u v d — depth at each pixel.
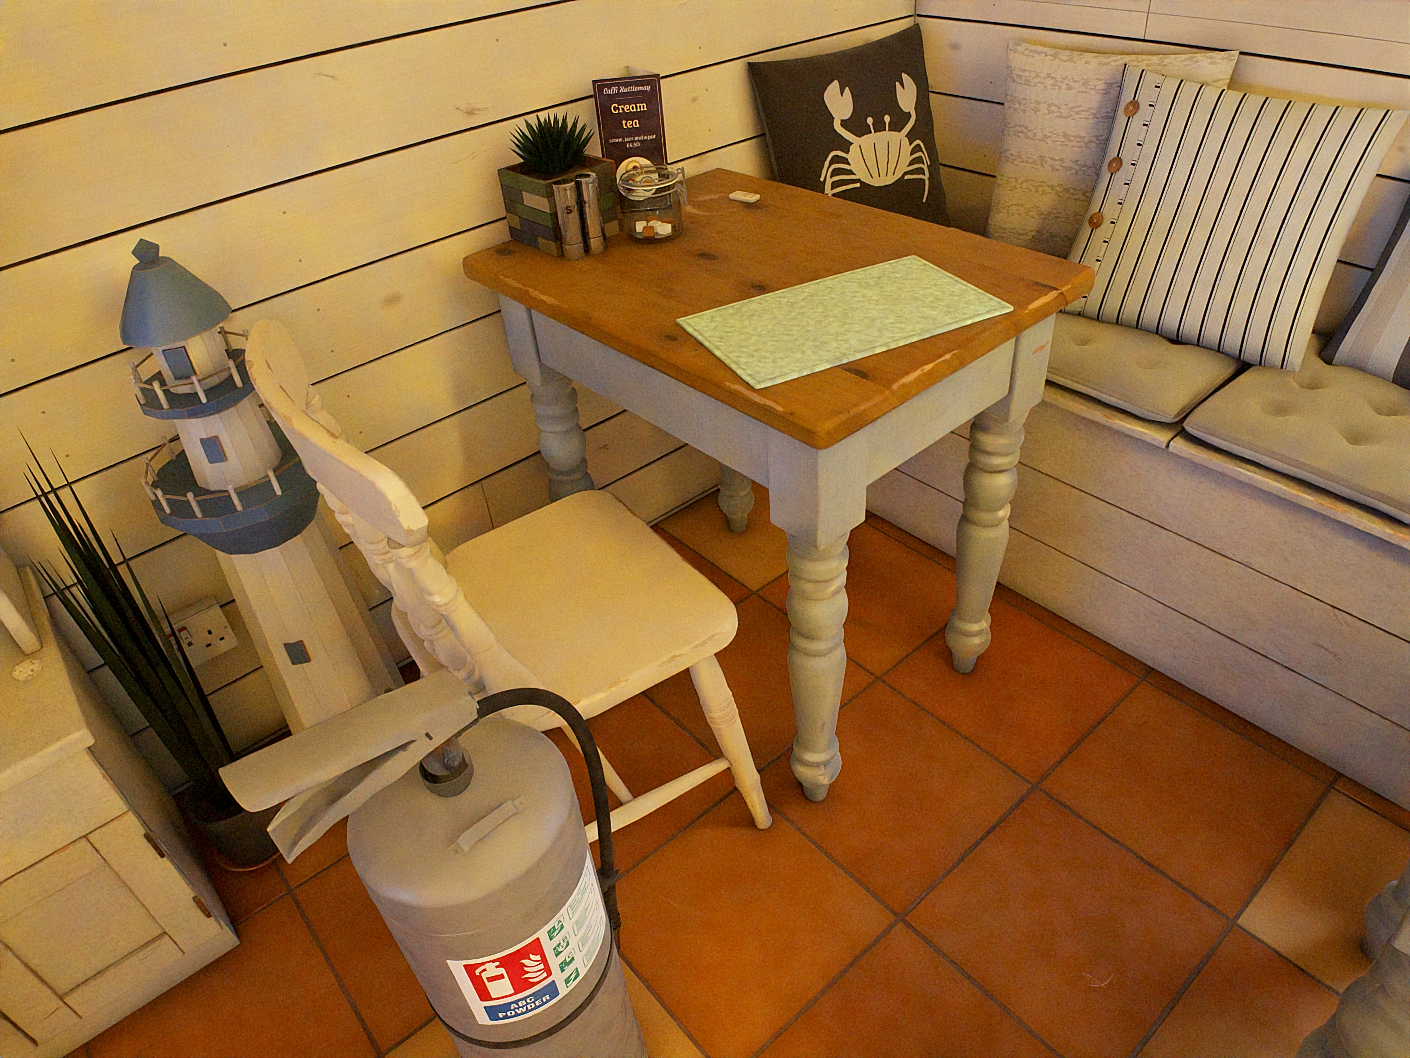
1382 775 1.371
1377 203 1.429
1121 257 1.510
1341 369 1.408
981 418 1.335
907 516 1.976
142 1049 1.232
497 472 1.752
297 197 1.297
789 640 1.774
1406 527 1.197
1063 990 1.208
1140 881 1.322
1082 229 1.568
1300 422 1.301
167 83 1.129
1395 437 1.253
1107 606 1.658
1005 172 1.761
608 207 1.404
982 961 1.251
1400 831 1.339
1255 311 1.413
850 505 1.108
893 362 1.040
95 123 1.098
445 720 0.728
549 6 1.411
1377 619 1.275
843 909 1.330
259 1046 1.228
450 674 0.757
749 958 1.283
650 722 1.640
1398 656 1.273
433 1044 1.218
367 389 1.498
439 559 1.297
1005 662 1.684
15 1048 1.135
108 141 1.115
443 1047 1.214
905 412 1.116
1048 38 1.728
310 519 1.301
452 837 0.756
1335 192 1.338
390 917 0.776
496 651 0.980
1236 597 1.442
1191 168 1.423
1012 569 1.804
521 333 1.448
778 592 1.884
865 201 1.806
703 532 2.060
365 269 1.409
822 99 1.711
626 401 1.310
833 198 1.490
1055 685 1.630
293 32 1.198
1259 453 1.303
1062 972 1.228
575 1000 0.905
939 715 1.600
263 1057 1.216
